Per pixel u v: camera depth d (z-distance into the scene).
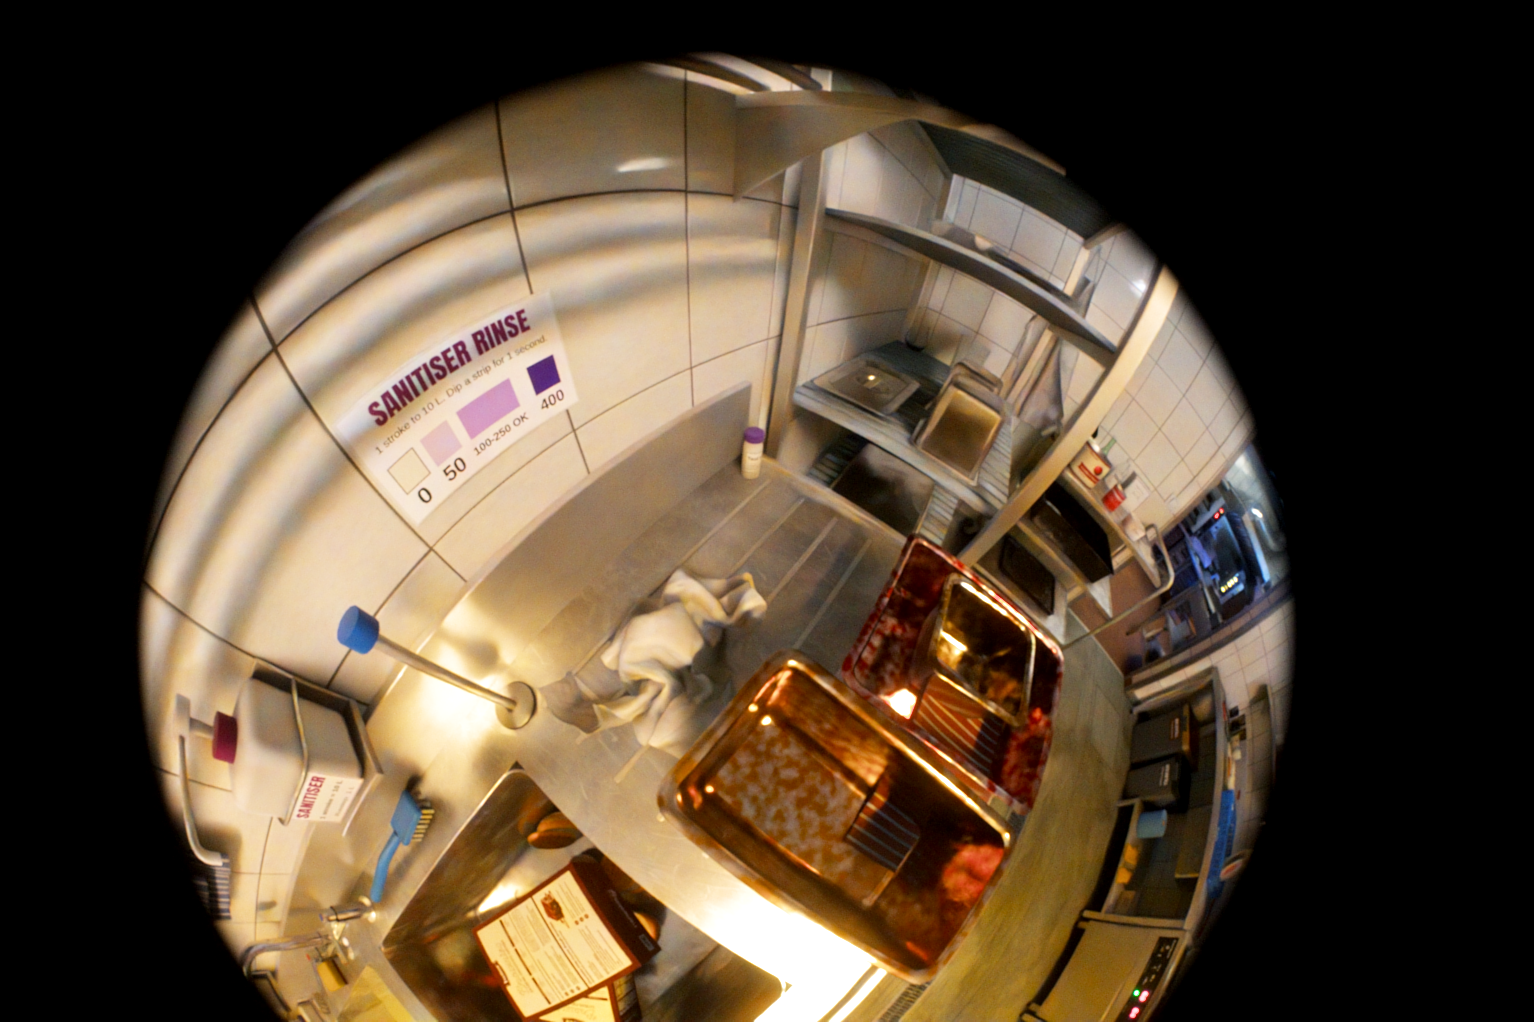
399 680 0.262
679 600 0.405
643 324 0.266
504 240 0.100
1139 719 1.155
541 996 0.276
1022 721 0.292
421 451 0.180
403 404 0.141
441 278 0.092
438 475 0.208
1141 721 1.146
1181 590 1.300
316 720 0.154
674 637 0.343
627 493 0.423
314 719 0.152
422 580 0.255
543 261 0.139
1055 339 0.540
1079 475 0.692
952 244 0.155
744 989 0.318
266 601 0.101
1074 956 0.509
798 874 0.293
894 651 0.435
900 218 0.317
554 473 0.326
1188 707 0.625
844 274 0.409
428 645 0.281
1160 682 0.919
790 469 0.564
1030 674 0.315
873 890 0.311
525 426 0.252
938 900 0.225
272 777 0.082
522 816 0.474
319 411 0.083
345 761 0.165
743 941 0.292
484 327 0.150
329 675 0.186
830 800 0.359
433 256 0.071
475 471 0.239
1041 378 0.721
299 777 0.108
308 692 0.160
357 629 0.149
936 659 0.323
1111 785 1.011
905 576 0.454
